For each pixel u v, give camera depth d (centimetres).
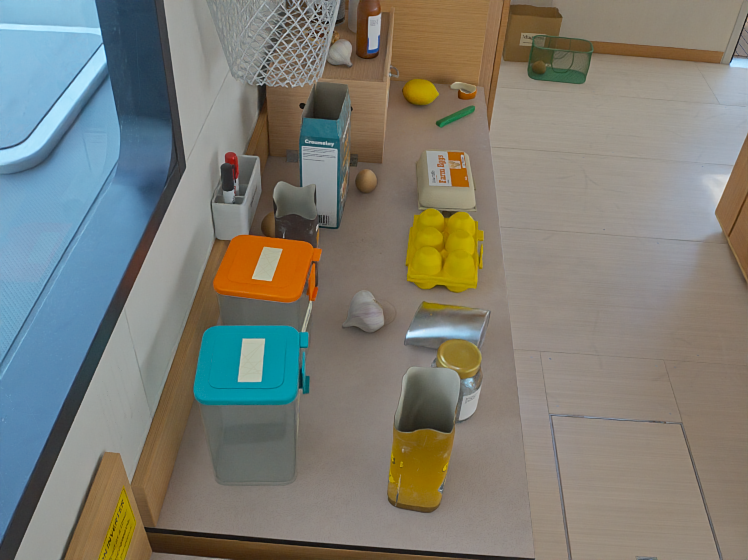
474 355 97.9
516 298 254.6
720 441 212.1
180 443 97.6
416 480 86.7
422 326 109.7
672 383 228.3
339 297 120.3
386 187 144.1
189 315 103.2
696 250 278.8
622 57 405.0
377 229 134.1
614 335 243.1
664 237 284.0
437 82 178.7
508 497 93.8
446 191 132.4
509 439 100.6
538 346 238.0
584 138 337.2
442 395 91.4
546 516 192.1
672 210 297.7
